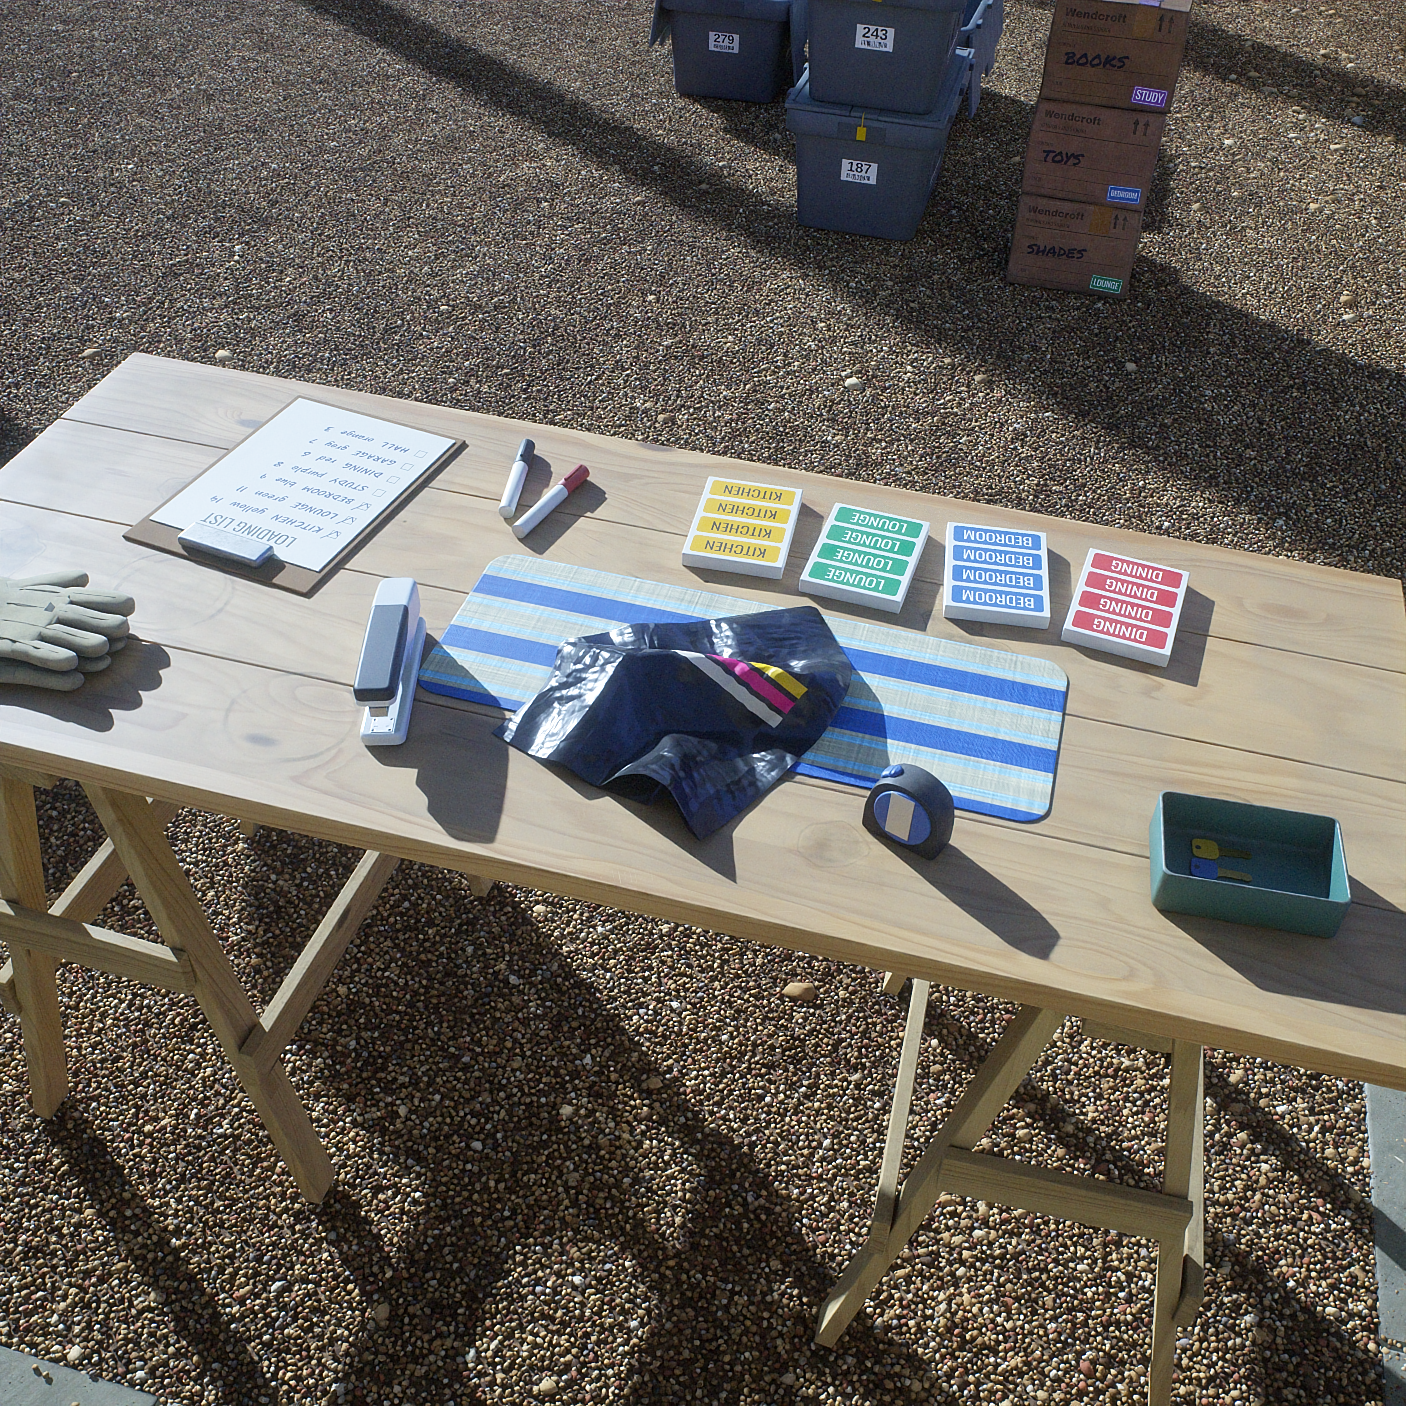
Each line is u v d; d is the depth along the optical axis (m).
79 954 1.597
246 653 1.450
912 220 3.908
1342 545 2.996
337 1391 1.683
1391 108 4.868
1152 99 3.436
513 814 1.305
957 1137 1.419
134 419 1.754
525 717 1.393
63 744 1.347
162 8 5.129
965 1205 1.891
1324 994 1.192
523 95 4.633
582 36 5.057
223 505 1.621
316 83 4.647
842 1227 1.855
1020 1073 1.336
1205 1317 1.789
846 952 1.225
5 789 1.481
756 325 3.591
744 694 1.387
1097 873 1.280
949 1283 1.806
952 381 3.429
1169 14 3.318
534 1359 1.720
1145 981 1.195
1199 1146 1.613
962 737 1.398
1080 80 3.445
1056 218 3.664
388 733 1.352
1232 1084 2.036
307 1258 1.804
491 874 1.281
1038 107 3.521
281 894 2.226
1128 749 1.397
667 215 4.020
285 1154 1.788
